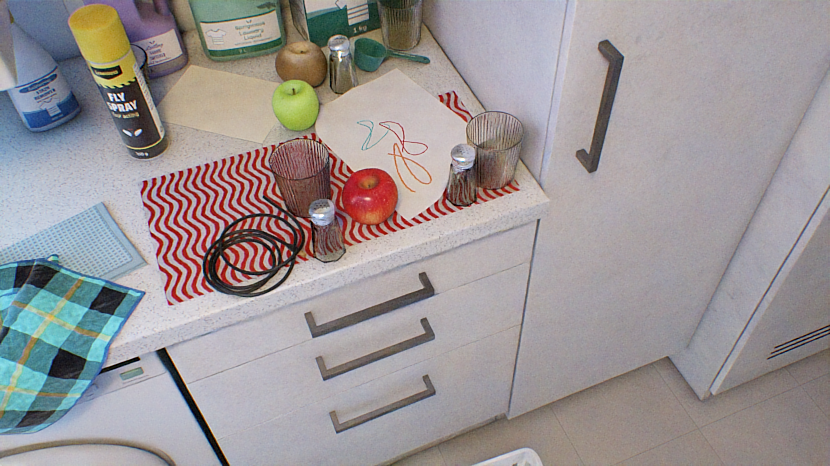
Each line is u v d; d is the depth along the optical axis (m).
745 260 1.531
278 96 1.172
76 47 1.337
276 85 1.291
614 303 1.509
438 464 1.783
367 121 1.226
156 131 1.154
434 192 1.118
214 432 1.261
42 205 1.123
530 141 1.117
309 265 1.039
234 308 1.003
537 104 1.055
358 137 1.202
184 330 0.996
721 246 1.508
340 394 1.339
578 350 1.610
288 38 1.377
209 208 1.111
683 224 1.378
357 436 1.490
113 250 1.060
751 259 1.512
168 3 1.342
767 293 1.502
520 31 1.034
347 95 1.266
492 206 1.102
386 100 1.260
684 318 1.708
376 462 1.620
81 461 1.161
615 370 1.778
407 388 1.425
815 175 1.283
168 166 1.170
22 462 1.120
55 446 1.178
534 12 0.978
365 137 1.202
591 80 0.986
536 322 1.437
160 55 1.280
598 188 1.181
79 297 1.005
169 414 1.223
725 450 1.793
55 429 1.132
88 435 1.176
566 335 1.532
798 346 1.783
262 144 1.198
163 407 1.201
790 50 1.113
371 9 1.352
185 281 1.025
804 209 1.332
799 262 1.407
